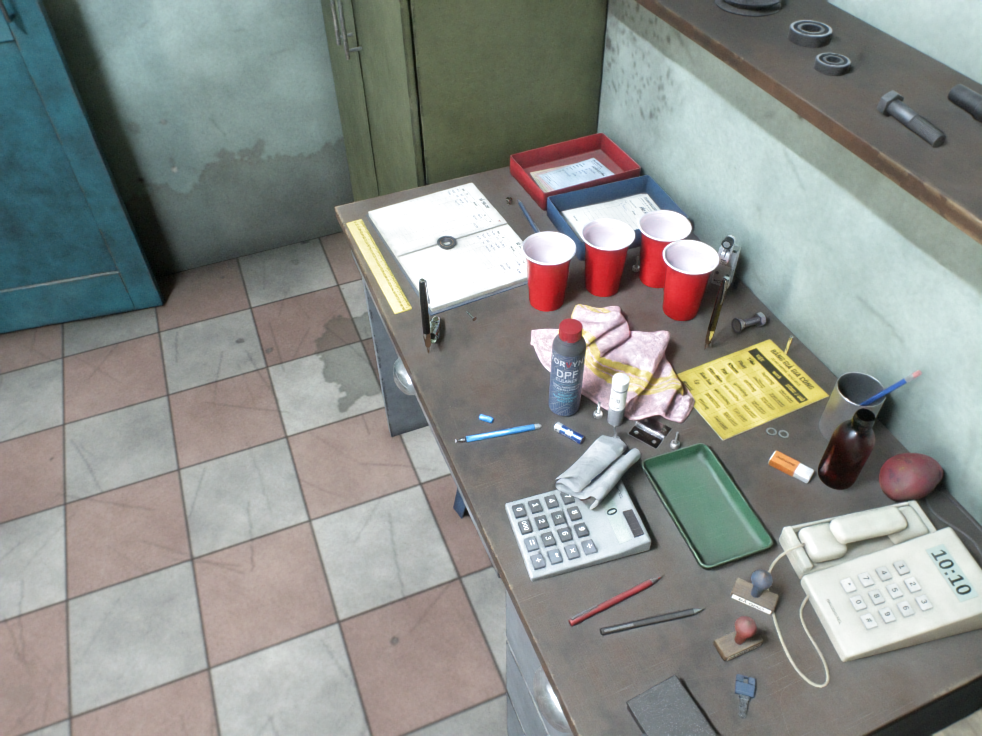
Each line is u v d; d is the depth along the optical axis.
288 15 2.283
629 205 1.620
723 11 1.041
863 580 0.970
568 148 1.748
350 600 1.824
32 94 2.018
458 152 1.725
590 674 0.935
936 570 0.958
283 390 2.305
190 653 1.739
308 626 1.780
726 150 1.385
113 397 2.299
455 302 1.413
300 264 2.730
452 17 1.512
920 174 0.750
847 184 1.133
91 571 1.889
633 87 1.622
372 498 2.027
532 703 1.174
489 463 1.163
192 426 2.213
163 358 2.412
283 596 1.835
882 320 1.145
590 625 0.980
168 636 1.768
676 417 1.206
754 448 1.172
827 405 1.164
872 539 1.032
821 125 0.846
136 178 2.437
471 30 1.545
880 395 1.112
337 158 2.658
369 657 1.726
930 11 0.922
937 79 0.892
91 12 2.081
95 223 2.319
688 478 1.132
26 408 2.275
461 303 1.418
